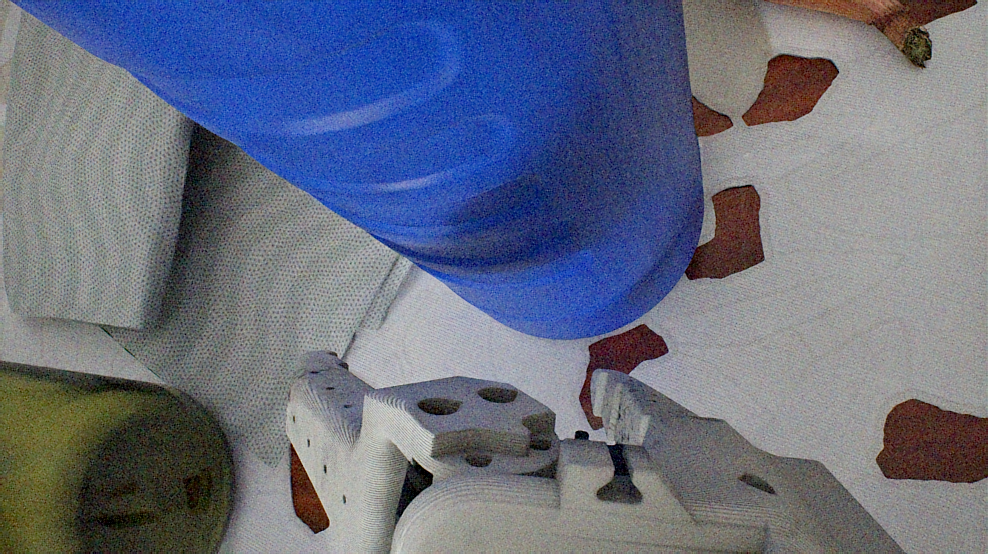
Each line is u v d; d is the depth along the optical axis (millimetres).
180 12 59
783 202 200
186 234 258
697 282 201
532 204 110
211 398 236
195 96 79
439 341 220
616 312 183
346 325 227
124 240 237
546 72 82
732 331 195
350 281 230
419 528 74
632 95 103
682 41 120
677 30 112
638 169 123
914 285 184
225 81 72
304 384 133
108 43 66
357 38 65
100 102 248
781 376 188
